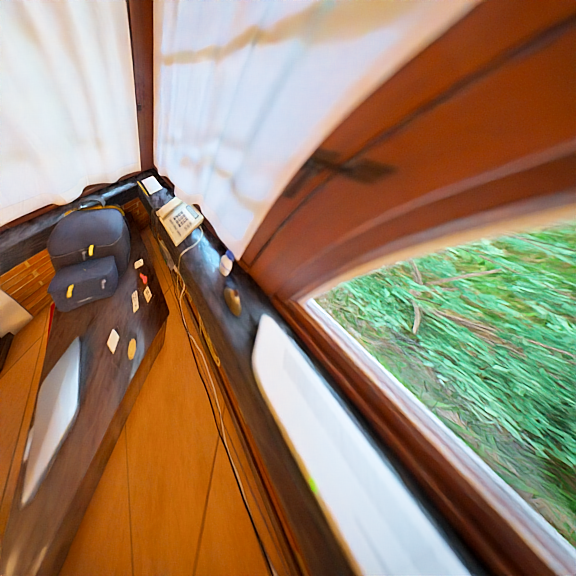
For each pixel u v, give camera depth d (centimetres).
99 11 49.3
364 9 21.5
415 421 38.1
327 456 35.9
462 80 22.5
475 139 22.7
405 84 24.1
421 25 20.4
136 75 70.0
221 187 49.7
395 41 21.1
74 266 57.7
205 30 38.3
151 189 88.0
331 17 23.0
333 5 23.0
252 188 37.4
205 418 76.3
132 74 63.2
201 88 43.9
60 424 49.6
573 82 20.4
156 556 66.0
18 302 83.4
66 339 61.2
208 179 56.6
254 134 35.0
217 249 60.0
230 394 74.8
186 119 51.2
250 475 72.5
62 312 65.8
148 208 83.4
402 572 33.0
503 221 24.6
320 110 25.3
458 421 96.7
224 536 67.8
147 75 73.6
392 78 24.6
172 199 82.0
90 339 60.6
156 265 110.5
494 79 21.6
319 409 38.3
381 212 28.0
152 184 92.3
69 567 65.8
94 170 76.3
